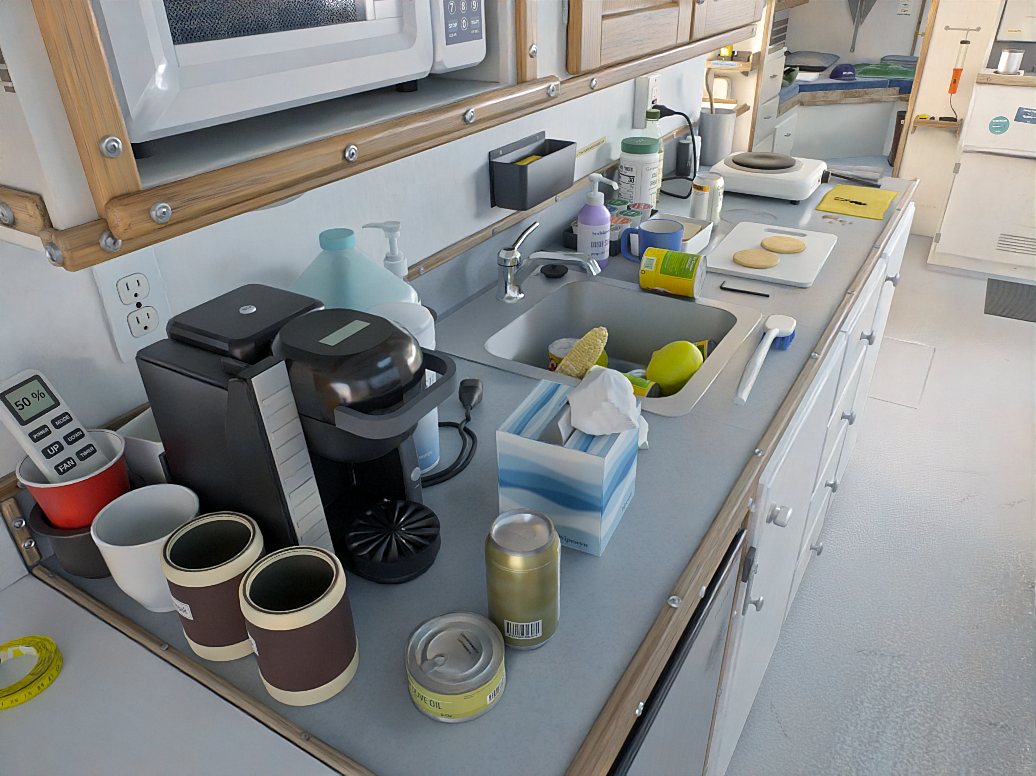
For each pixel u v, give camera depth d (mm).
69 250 435
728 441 969
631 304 1400
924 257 3983
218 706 641
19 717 635
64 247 433
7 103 419
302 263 1014
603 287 1416
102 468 716
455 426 1001
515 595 644
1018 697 1684
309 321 694
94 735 619
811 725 1631
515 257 1309
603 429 745
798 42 6435
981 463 2429
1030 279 3704
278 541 700
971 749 1578
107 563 690
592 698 643
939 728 1621
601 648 689
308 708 639
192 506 740
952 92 3849
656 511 852
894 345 3134
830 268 1468
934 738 1601
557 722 624
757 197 1874
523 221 1473
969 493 2299
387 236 1054
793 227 1677
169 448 735
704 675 938
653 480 901
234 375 646
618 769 666
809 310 1305
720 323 1322
